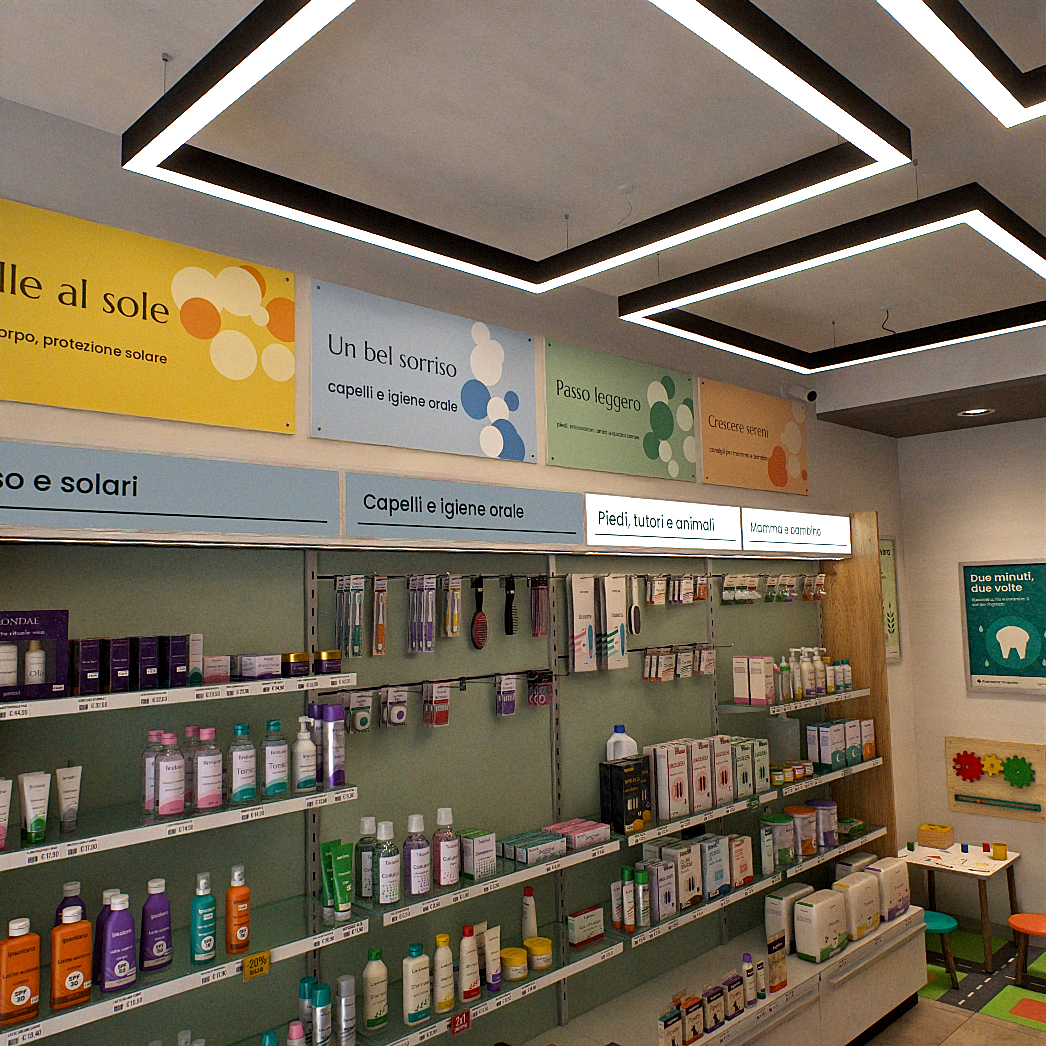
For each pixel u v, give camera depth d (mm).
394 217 2494
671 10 1539
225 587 2375
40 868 2021
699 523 3554
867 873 3922
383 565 2727
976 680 4991
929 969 4462
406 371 2851
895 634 5134
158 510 2079
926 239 3115
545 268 2851
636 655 3516
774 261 2800
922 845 4929
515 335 3201
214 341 2412
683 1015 2918
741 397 4196
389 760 2686
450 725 2855
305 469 2354
